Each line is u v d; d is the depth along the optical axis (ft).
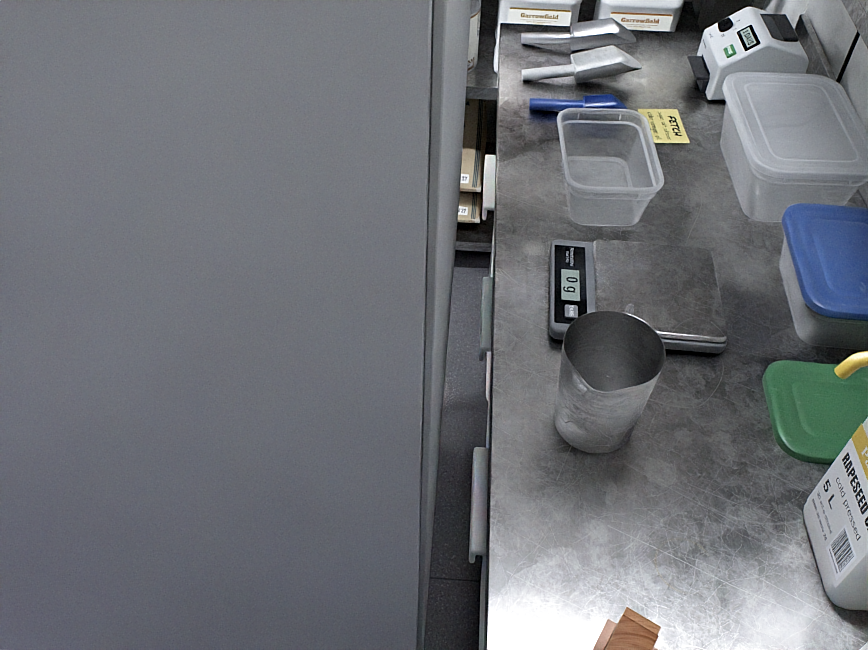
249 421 1.847
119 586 2.573
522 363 3.633
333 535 2.226
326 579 2.435
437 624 5.832
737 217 4.343
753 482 3.257
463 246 7.860
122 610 2.716
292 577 2.441
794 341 3.764
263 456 1.952
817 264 3.666
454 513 6.422
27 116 1.270
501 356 3.657
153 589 2.573
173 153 1.302
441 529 6.327
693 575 2.987
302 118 1.236
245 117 1.242
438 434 3.099
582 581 2.959
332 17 1.112
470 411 7.084
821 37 5.318
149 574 2.492
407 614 2.584
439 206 1.390
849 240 3.780
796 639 2.843
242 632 2.790
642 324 3.180
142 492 2.121
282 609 2.623
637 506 3.170
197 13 1.122
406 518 2.128
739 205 4.410
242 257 1.463
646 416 3.458
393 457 1.916
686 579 2.976
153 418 1.864
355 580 2.427
